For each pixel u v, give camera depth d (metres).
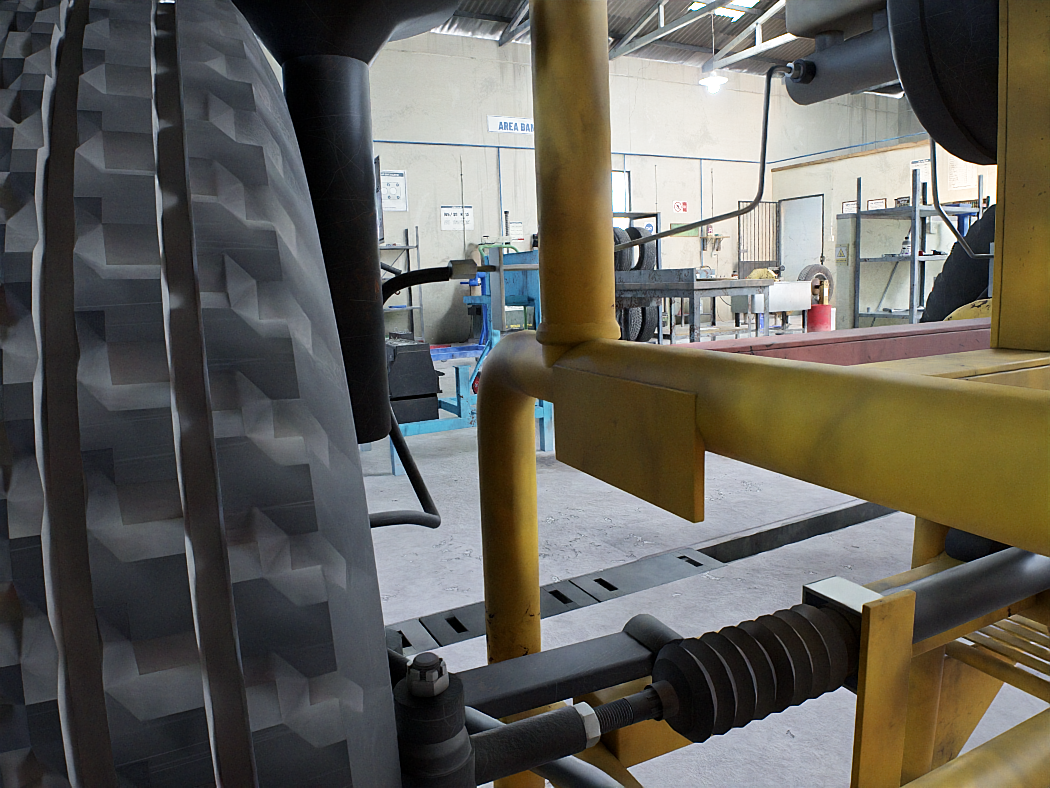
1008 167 0.354
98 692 0.138
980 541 0.696
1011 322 0.362
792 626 0.411
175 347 0.162
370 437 0.416
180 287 0.168
